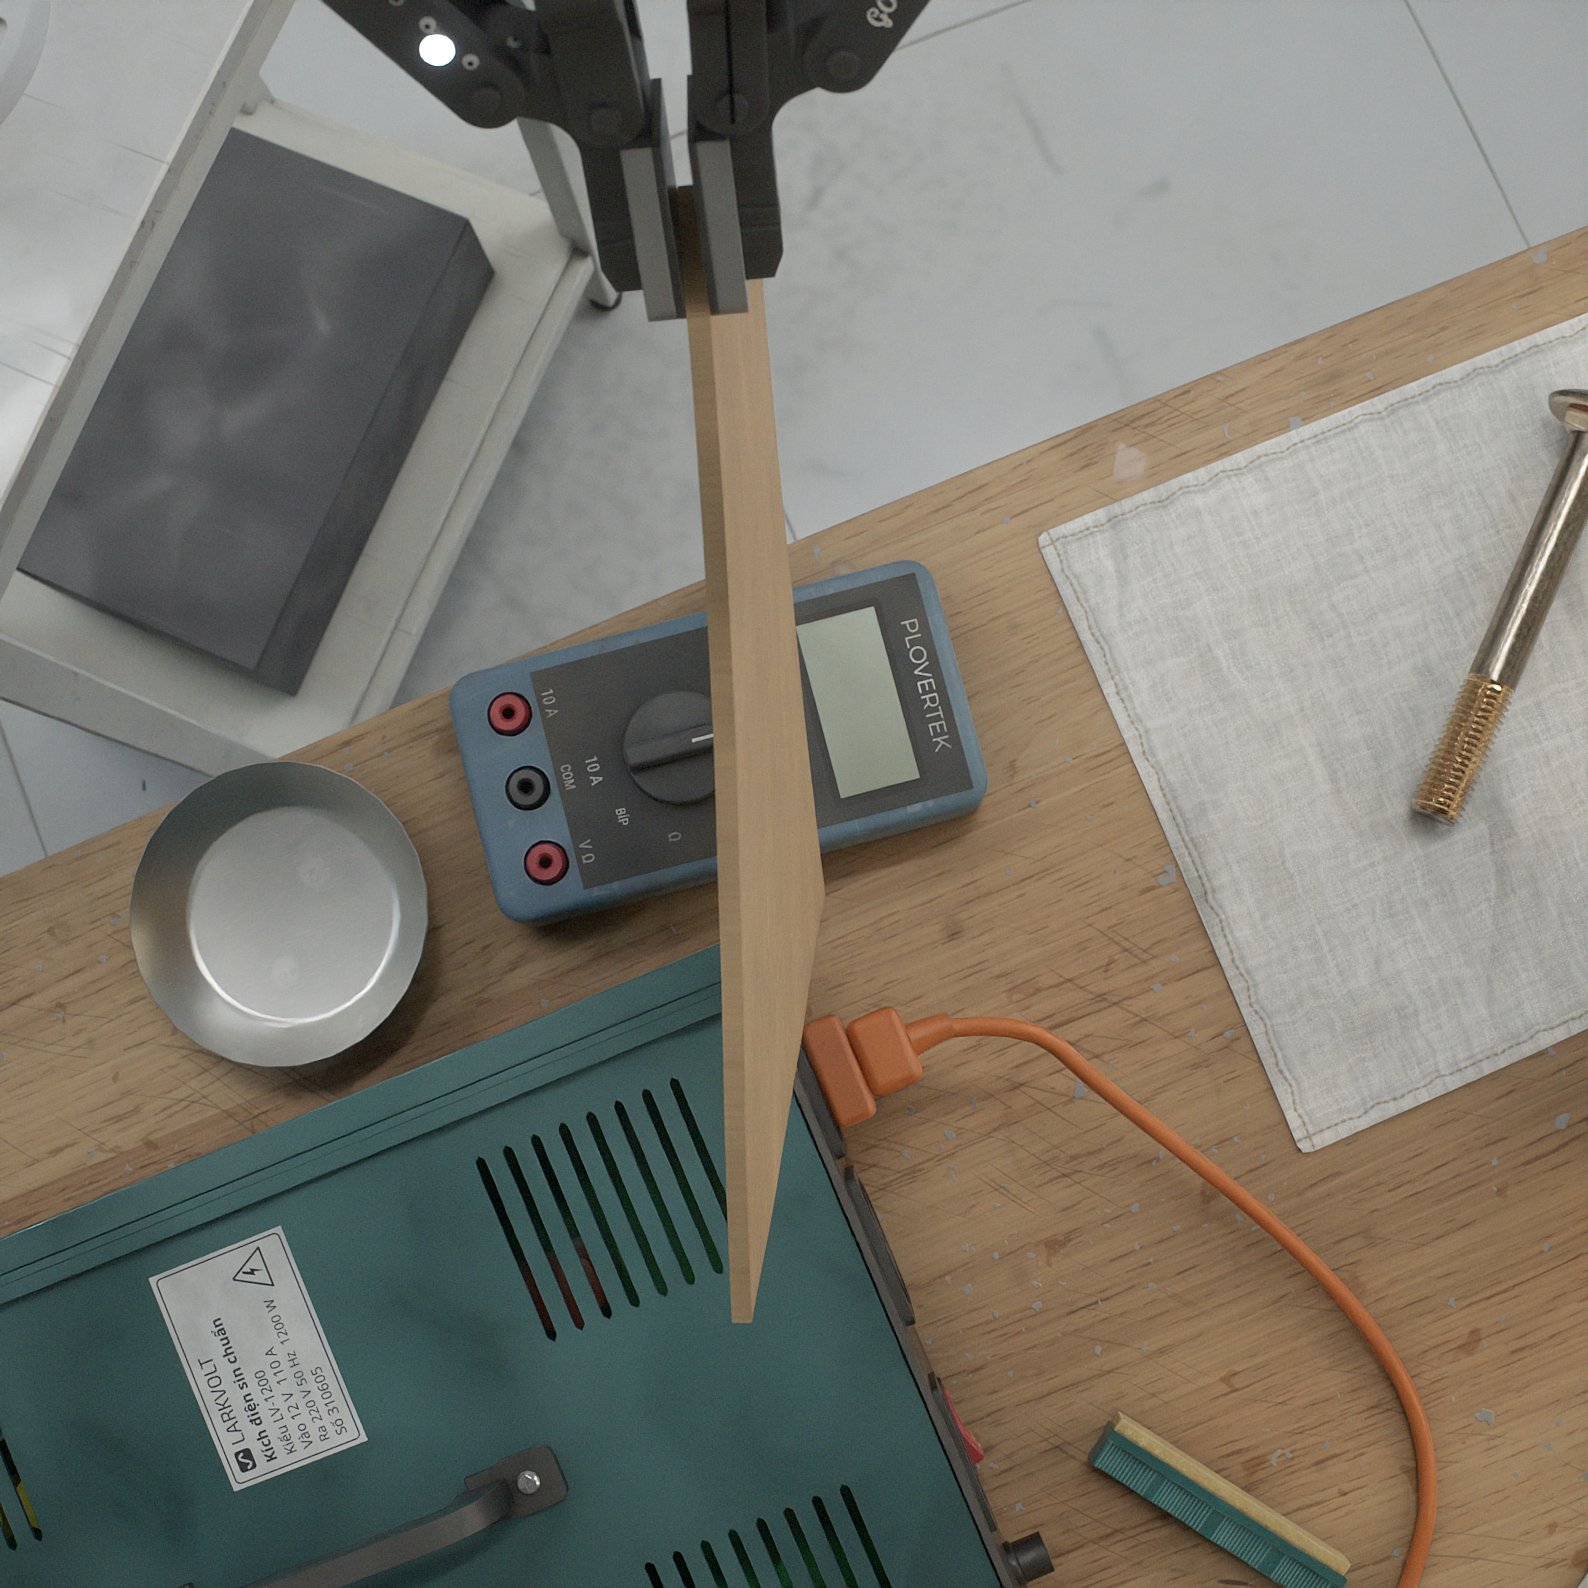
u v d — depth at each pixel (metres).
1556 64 1.570
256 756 1.197
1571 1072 0.731
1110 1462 0.707
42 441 0.786
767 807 0.478
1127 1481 0.707
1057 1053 0.682
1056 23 1.582
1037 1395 0.726
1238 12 1.580
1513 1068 0.732
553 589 1.550
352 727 0.754
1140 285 1.561
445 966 0.745
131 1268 0.634
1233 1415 0.723
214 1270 0.633
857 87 0.331
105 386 1.315
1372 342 0.758
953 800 0.712
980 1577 0.619
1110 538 0.752
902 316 1.563
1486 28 1.574
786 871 0.548
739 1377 0.627
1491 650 0.724
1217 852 0.741
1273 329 1.556
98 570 1.304
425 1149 0.635
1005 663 0.750
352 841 0.738
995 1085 0.736
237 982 0.734
